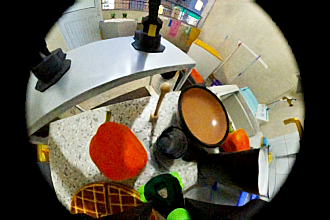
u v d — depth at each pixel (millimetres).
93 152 62
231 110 507
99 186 73
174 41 2030
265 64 724
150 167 125
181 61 380
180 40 2044
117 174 61
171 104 202
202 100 193
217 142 123
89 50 250
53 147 67
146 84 1301
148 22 237
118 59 263
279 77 556
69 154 81
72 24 459
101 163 60
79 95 161
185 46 2322
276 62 522
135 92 884
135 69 258
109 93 1037
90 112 133
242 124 435
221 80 1805
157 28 282
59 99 126
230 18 850
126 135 85
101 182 79
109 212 54
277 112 403
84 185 63
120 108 159
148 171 120
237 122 473
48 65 92
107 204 61
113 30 692
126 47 322
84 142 104
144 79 1341
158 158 137
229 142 154
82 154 93
